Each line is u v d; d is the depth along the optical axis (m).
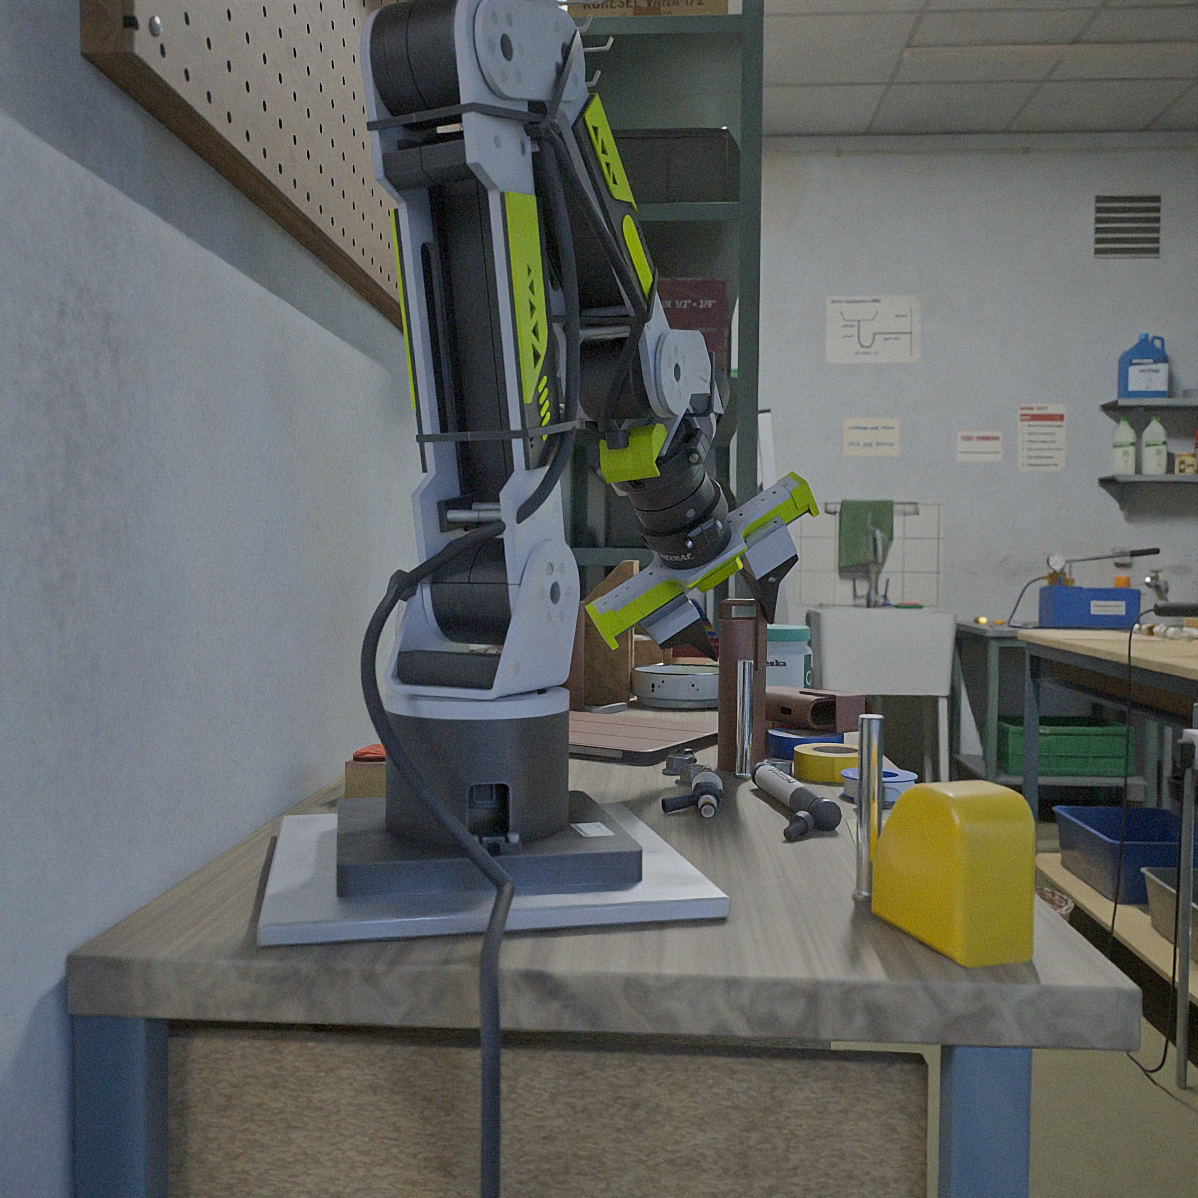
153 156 0.545
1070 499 5.112
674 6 1.985
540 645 0.580
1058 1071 2.395
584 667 1.259
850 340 5.147
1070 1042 0.440
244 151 0.598
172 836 0.574
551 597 0.600
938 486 5.146
